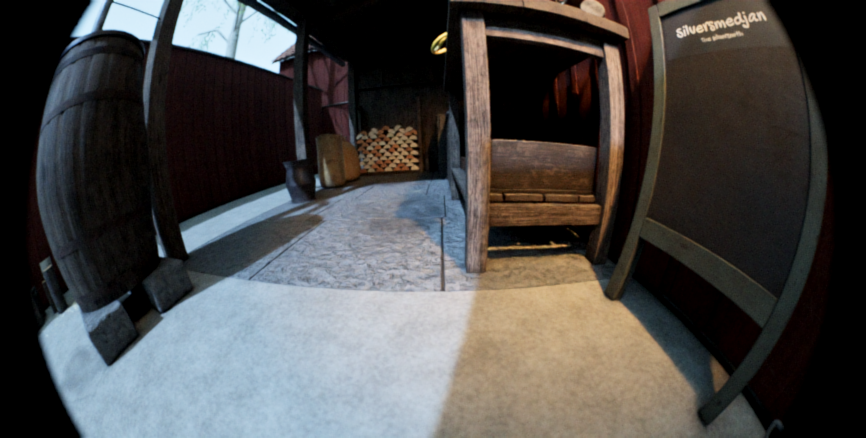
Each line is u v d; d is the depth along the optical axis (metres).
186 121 1.377
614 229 0.679
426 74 3.088
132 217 0.301
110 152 0.176
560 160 0.641
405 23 2.487
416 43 2.908
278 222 1.271
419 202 1.561
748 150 0.110
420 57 2.992
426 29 2.804
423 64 3.032
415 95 3.209
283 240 0.982
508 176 0.668
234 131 2.162
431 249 0.856
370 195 1.877
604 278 0.586
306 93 1.846
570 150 0.628
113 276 0.213
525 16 0.438
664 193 0.342
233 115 2.083
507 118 1.524
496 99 1.360
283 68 5.010
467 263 0.674
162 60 0.379
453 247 0.866
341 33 2.266
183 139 1.390
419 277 0.675
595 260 0.658
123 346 0.180
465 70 0.499
